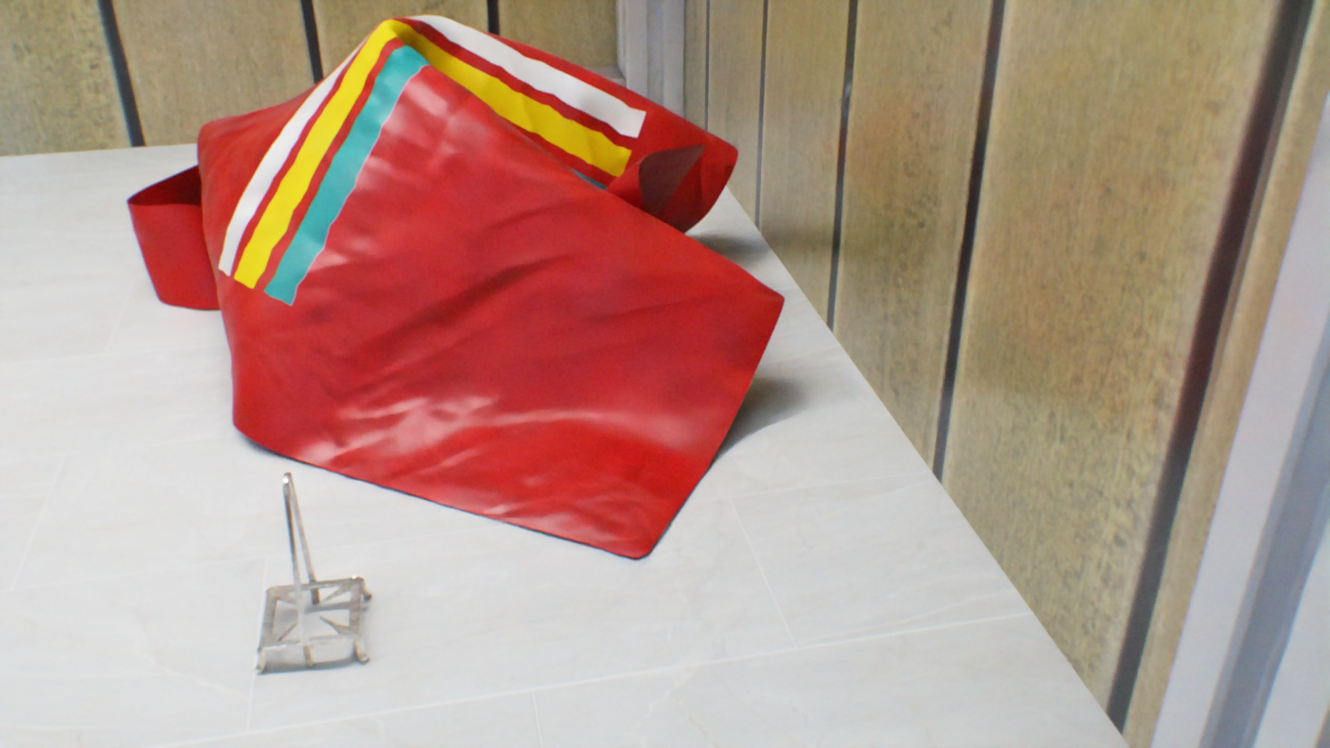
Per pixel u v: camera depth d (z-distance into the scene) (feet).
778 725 1.153
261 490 1.494
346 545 1.397
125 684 1.203
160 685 1.202
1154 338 1.021
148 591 1.327
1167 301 0.997
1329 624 0.664
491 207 1.566
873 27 1.561
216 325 1.881
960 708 1.172
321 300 1.564
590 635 1.263
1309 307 0.653
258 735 1.144
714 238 2.171
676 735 1.142
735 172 2.320
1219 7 0.896
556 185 1.573
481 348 1.583
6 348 1.818
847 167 1.709
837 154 1.744
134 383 1.725
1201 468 0.976
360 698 1.185
